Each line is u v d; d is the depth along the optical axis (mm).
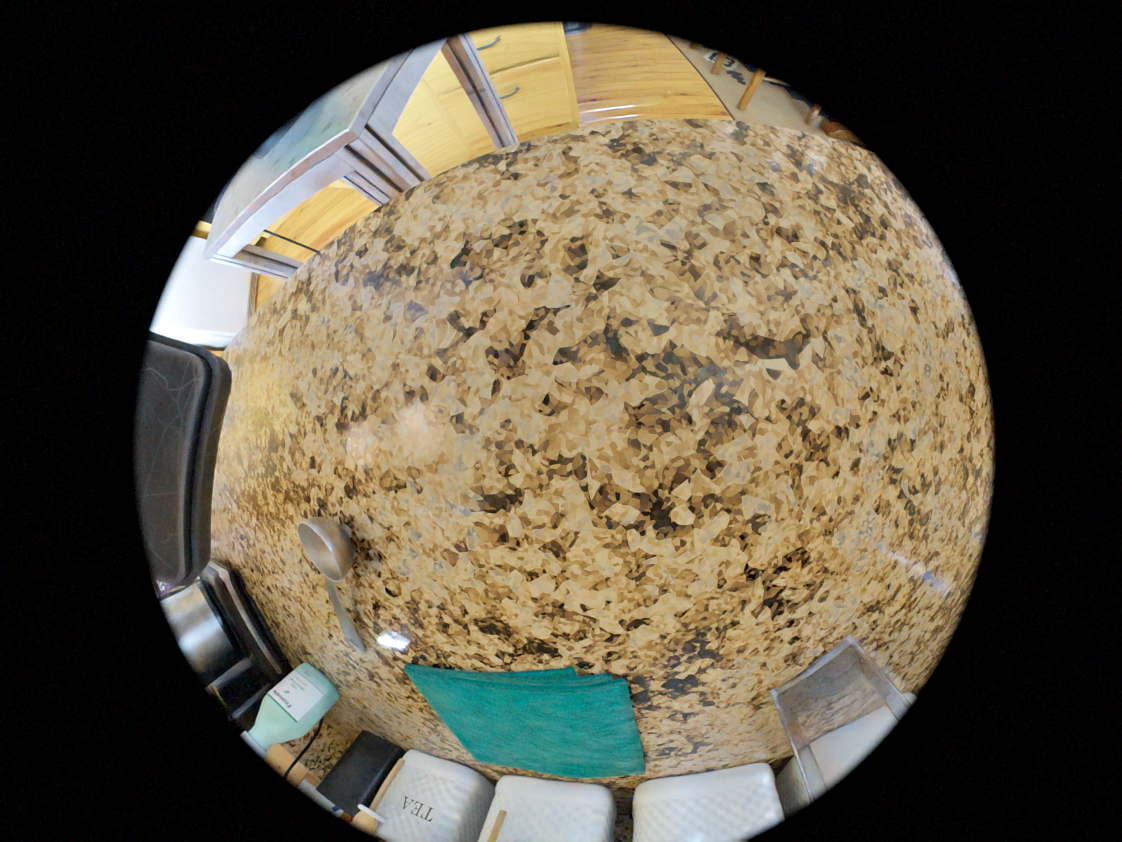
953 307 51
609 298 90
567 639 117
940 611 74
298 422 126
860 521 84
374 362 110
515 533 111
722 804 92
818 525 89
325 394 119
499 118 303
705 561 100
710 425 92
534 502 107
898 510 79
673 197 78
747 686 107
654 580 105
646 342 91
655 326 89
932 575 75
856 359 75
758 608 99
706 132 67
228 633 165
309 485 132
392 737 196
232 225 150
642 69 618
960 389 59
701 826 79
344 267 105
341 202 1012
